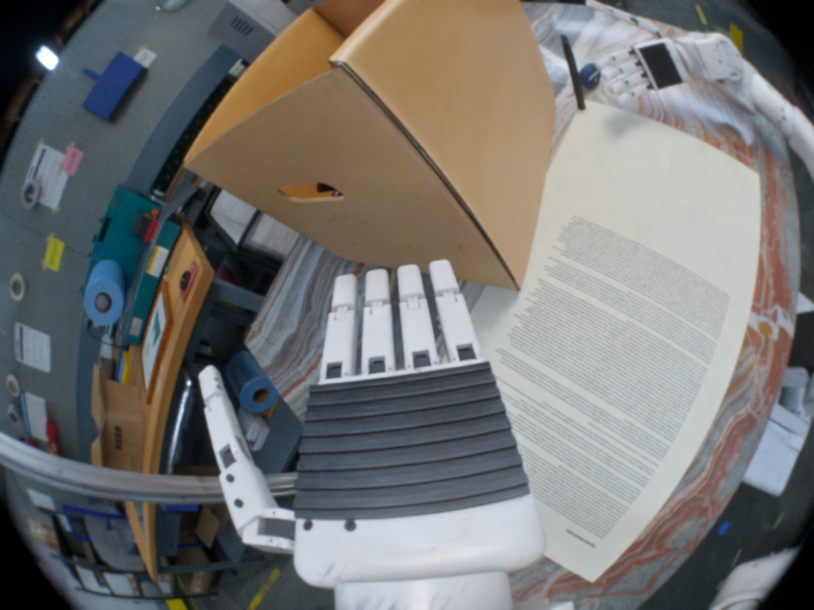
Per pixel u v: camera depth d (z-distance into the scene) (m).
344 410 0.110
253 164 0.244
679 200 0.292
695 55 0.163
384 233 0.342
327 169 0.224
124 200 0.728
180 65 0.676
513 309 0.385
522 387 0.353
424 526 0.076
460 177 0.204
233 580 1.498
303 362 0.547
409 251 0.379
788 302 0.165
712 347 0.238
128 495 0.133
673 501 0.212
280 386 0.564
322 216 0.347
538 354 0.354
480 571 0.064
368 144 0.175
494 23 0.200
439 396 0.113
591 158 0.374
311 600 1.142
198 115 0.972
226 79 0.965
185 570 0.881
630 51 0.242
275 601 1.252
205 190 2.777
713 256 0.255
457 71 0.174
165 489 0.164
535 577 0.263
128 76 0.494
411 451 0.095
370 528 0.076
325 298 0.559
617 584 0.202
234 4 0.412
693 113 0.281
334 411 0.110
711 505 0.175
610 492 0.261
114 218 0.721
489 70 0.208
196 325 0.673
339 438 0.102
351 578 0.064
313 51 0.355
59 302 0.653
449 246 0.315
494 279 0.372
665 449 0.242
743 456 0.169
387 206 0.265
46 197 0.438
